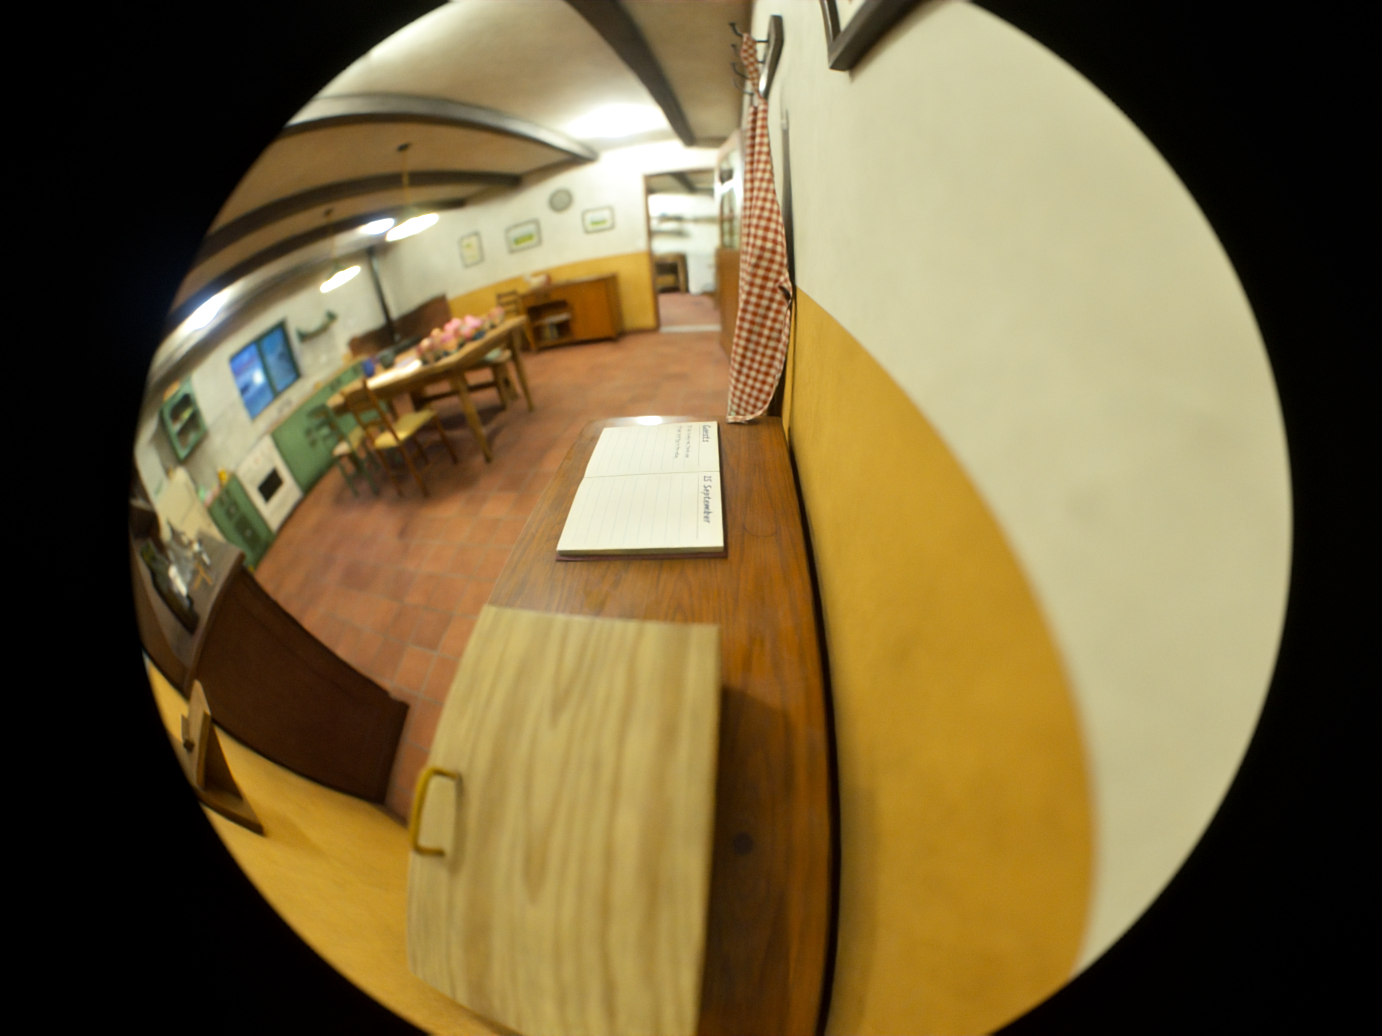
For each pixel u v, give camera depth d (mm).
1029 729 76
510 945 75
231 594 270
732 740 277
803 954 126
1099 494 60
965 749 110
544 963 71
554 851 132
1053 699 69
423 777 126
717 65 787
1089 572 63
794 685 311
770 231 504
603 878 123
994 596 112
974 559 128
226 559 291
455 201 2297
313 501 2000
